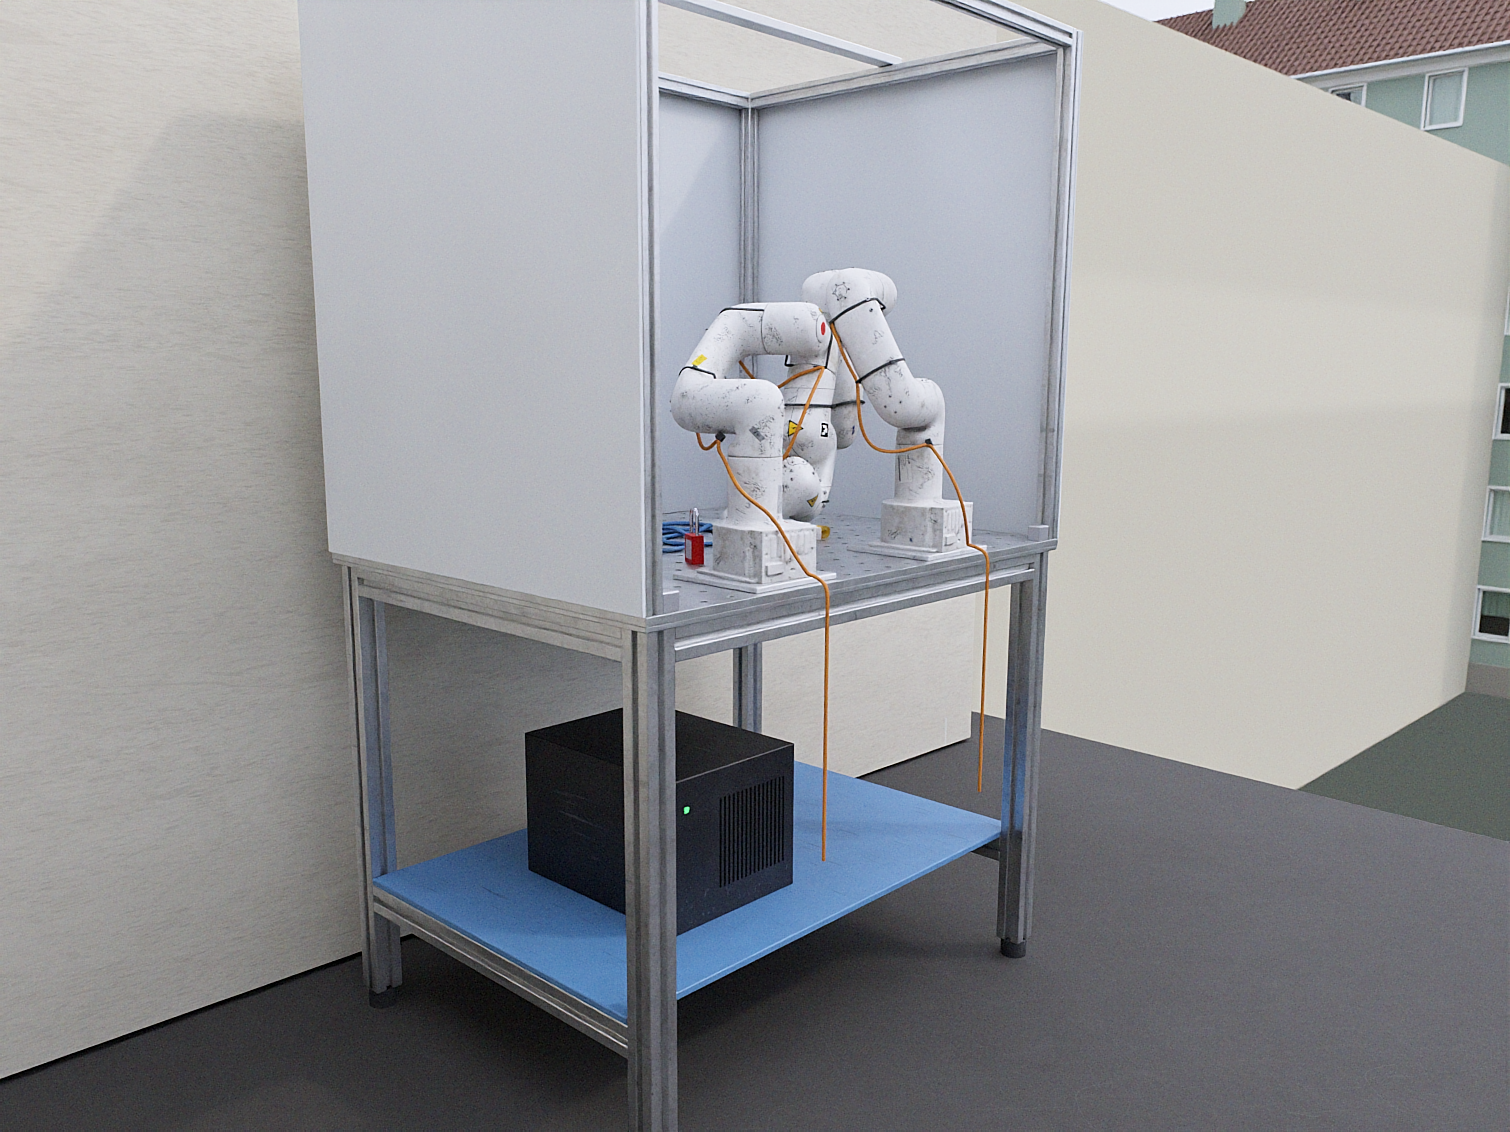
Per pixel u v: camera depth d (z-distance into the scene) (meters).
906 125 2.375
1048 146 2.177
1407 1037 2.105
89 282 1.886
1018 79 2.201
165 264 1.959
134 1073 1.978
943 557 2.016
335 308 1.942
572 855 2.064
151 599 2.008
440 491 1.801
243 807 2.161
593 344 1.524
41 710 1.914
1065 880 2.736
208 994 2.160
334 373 1.969
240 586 2.108
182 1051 2.041
